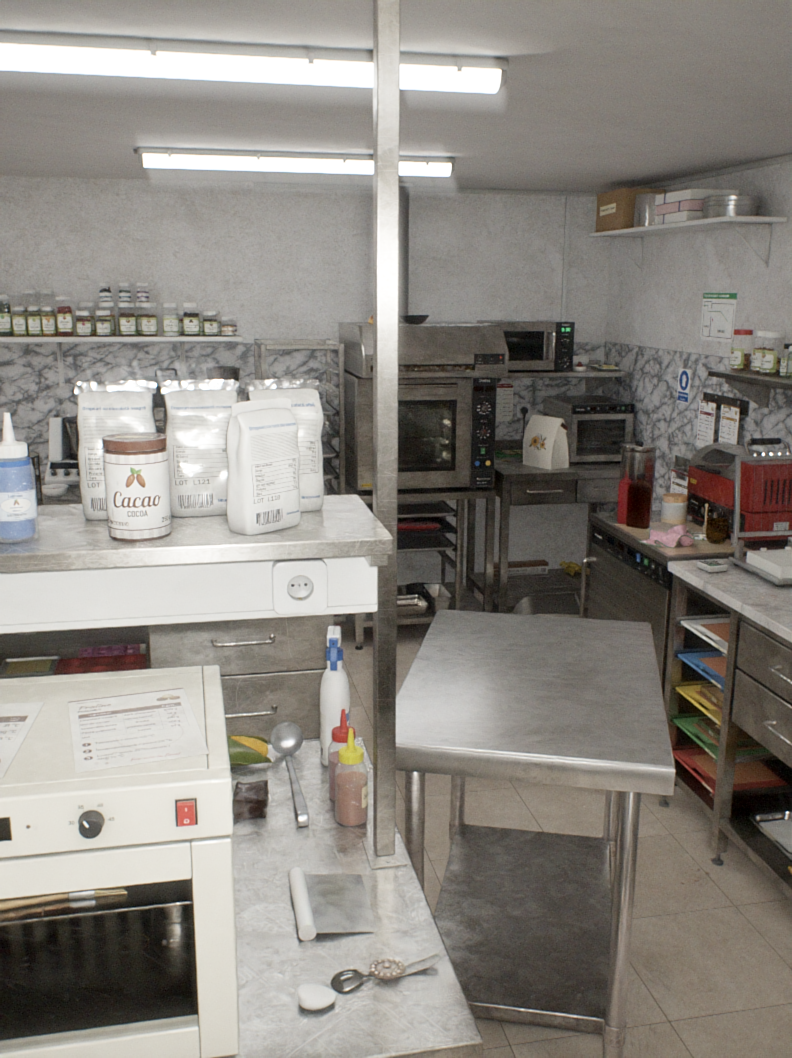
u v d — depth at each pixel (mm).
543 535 5957
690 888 3149
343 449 5026
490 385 5006
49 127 3403
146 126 3366
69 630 3674
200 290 5242
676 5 1882
